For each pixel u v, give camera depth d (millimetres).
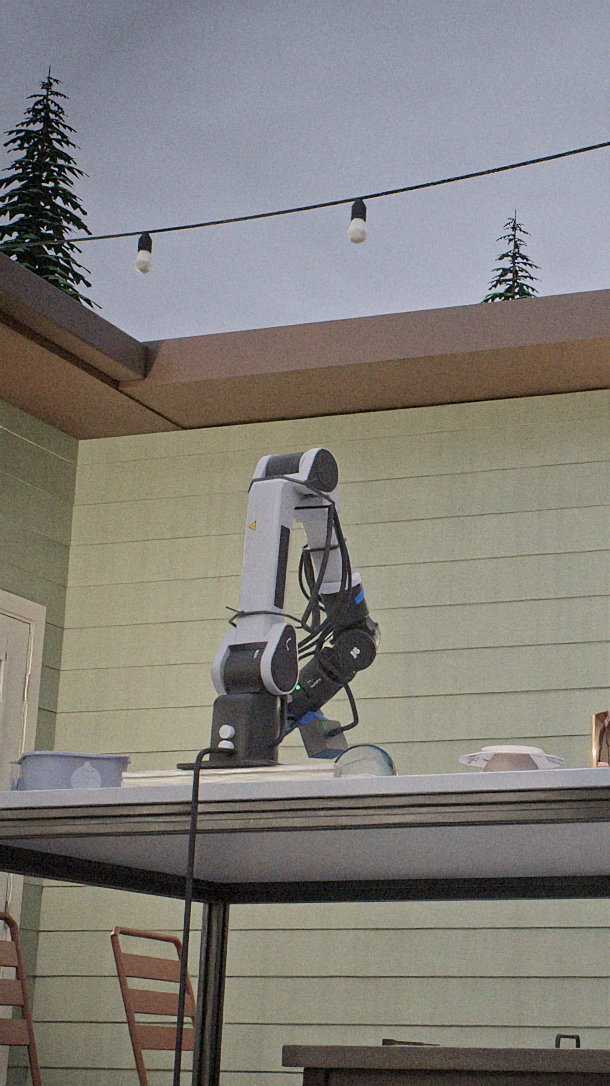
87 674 6981
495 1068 3410
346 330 6440
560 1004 6151
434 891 3325
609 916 6162
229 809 2392
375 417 6835
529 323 6228
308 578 2640
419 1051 3460
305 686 2688
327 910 6476
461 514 6640
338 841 2803
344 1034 6363
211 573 6903
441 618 6583
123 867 3198
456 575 6600
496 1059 3412
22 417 6888
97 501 7124
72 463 7167
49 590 6987
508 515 6591
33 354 6346
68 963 6741
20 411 6881
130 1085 6566
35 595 6902
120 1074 6589
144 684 6894
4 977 6594
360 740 6573
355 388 6634
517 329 6237
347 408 6837
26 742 6785
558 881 3241
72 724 6953
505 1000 6212
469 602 6557
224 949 3463
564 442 6581
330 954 6438
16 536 6818
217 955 3441
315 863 3111
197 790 2342
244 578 2512
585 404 6586
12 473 6809
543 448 6600
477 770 6416
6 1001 4062
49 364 6435
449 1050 3443
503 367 6411
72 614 7052
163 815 2433
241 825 2381
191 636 6877
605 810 2218
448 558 6619
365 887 3365
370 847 2872
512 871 3181
